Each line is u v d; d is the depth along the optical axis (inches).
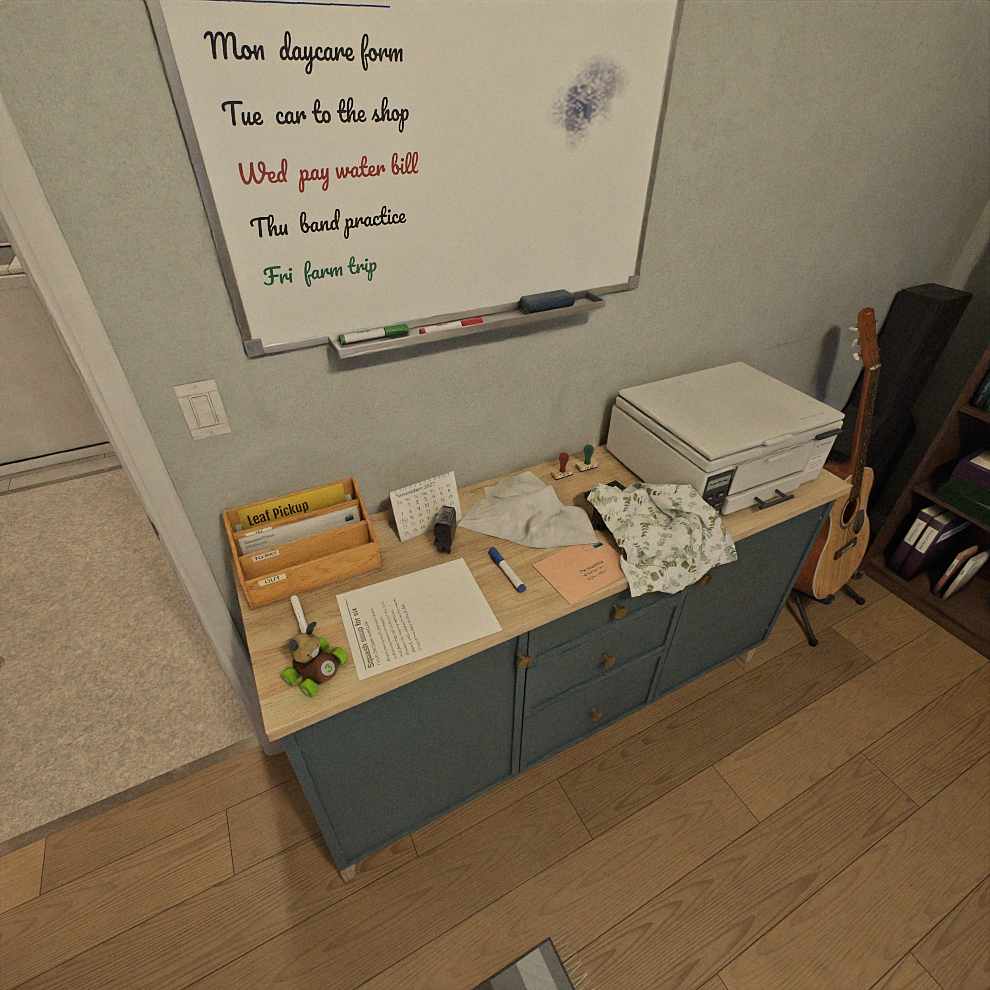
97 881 55.82
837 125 53.99
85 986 49.54
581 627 48.56
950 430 74.46
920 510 80.09
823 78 50.22
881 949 51.93
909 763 65.77
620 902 54.62
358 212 37.85
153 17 28.33
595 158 43.70
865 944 52.21
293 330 40.13
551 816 60.80
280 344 40.10
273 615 42.91
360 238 38.82
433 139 37.55
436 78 35.69
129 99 30.00
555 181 43.20
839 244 63.81
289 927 52.90
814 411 53.09
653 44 40.96
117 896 54.82
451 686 44.00
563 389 56.20
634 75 41.55
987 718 70.41
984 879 56.48
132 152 31.22
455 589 45.09
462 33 35.01
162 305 35.91
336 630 41.81
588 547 49.06
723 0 42.10
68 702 71.34
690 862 57.40
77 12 27.49
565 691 53.95
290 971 50.36
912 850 58.49
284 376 42.15
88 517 100.35
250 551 44.11
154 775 64.08
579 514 51.39
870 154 58.22
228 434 42.60
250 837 59.00
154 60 29.63
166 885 55.56
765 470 51.56
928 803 62.22
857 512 76.01
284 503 45.43
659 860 57.52
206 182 32.98
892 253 69.47
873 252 67.57
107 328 35.21
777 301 64.23
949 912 54.26
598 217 46.71
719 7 42.25
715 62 44.52
